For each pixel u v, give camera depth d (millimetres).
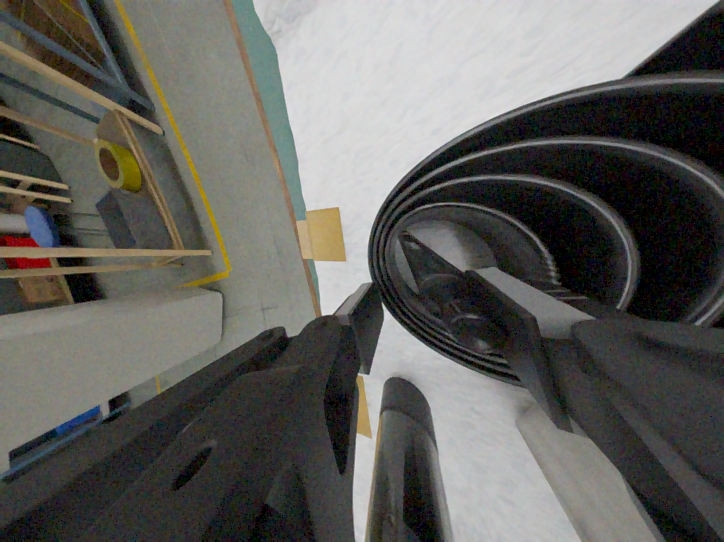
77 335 1043
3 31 2170
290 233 1147
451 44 95
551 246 75
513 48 87
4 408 969
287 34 130
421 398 106
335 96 121
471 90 93
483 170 73
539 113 59
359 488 153
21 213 2395
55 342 1005
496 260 92
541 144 59
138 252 1218
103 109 1574
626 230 56
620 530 67
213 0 1135
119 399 2696
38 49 1424
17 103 2409
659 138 61
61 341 1016
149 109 1560
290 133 179
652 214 60
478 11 91
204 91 1281
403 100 105
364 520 154
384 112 110
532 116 60
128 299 1318
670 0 75
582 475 76
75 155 2187
